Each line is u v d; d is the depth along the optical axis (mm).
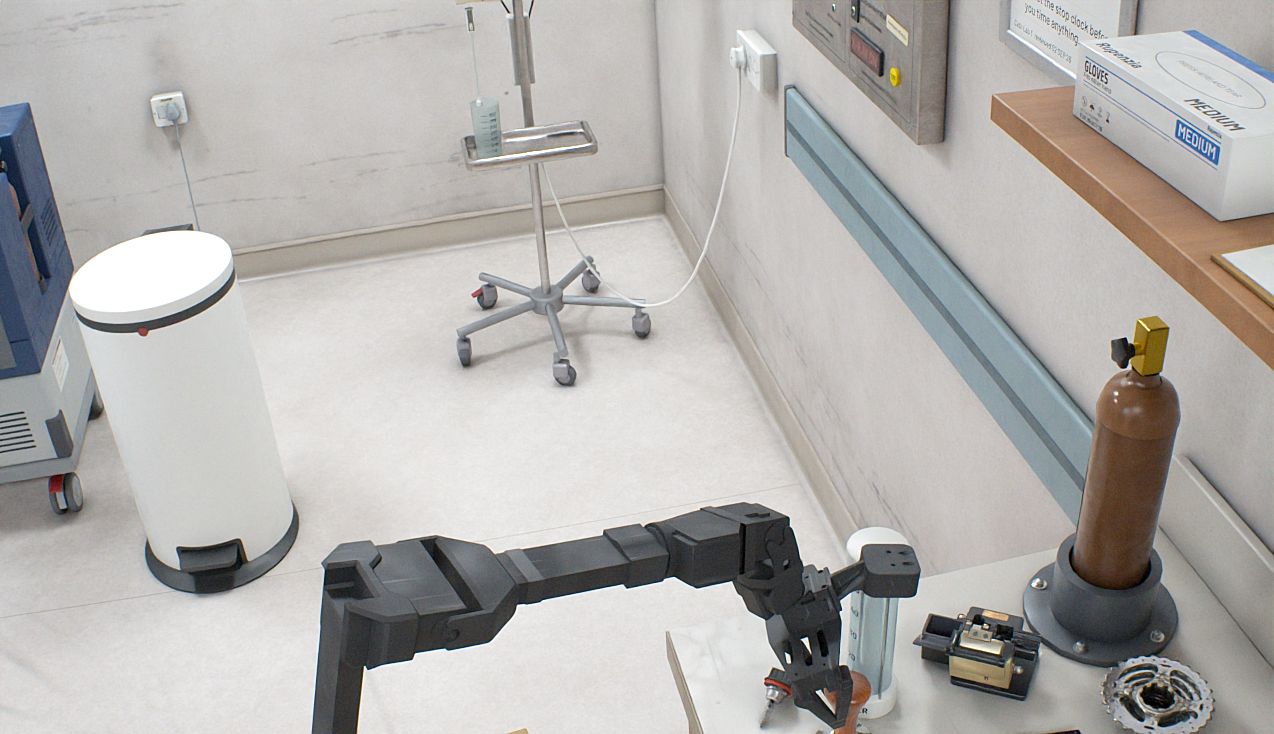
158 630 2718
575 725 2450
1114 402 1195
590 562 1000
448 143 3959
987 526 2031
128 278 2579
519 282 3918
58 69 3572
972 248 1924
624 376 3456
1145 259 1443
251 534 2848
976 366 1926
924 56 1874
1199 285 859
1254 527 1299
